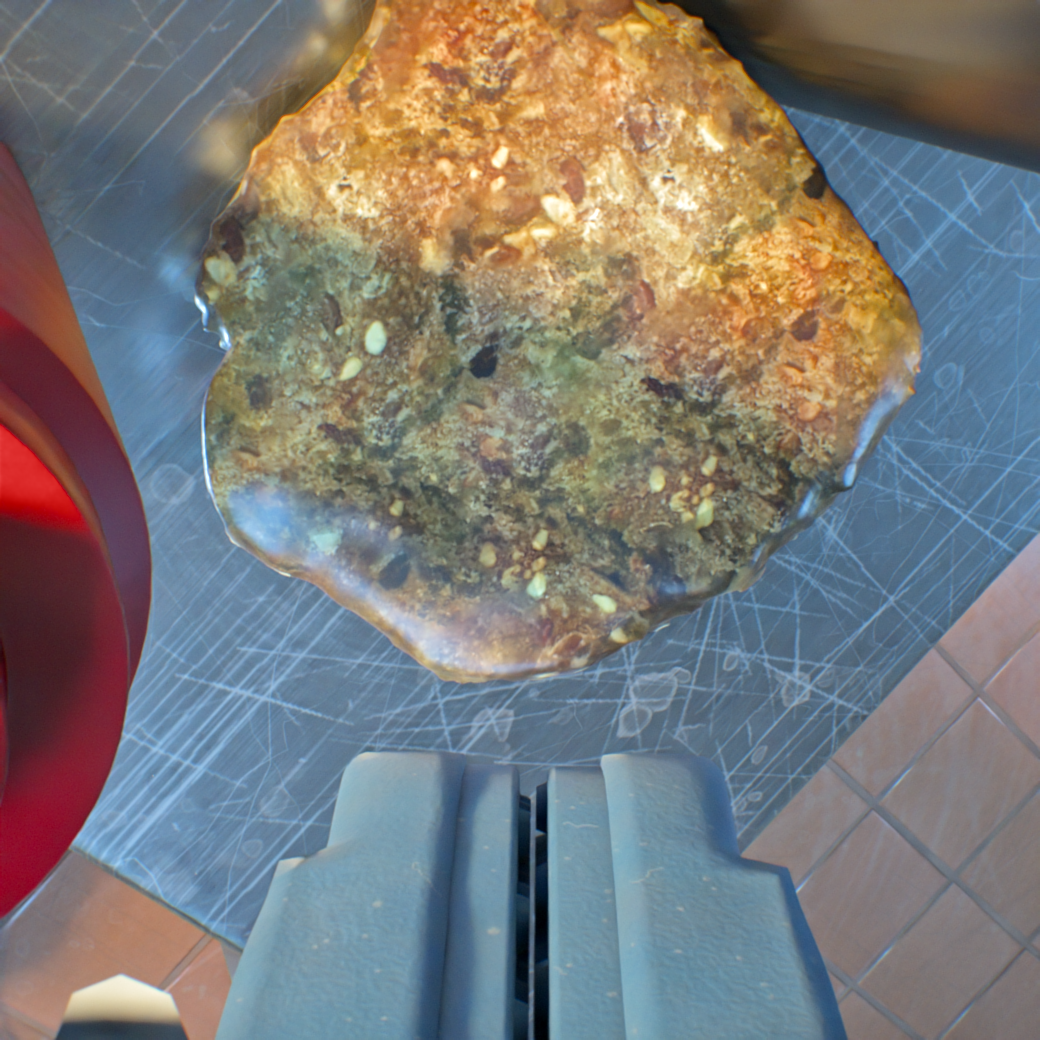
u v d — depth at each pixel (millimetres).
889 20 198
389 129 241
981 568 345
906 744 1566
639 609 244
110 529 113
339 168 240
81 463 111
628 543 243
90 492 111
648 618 245
